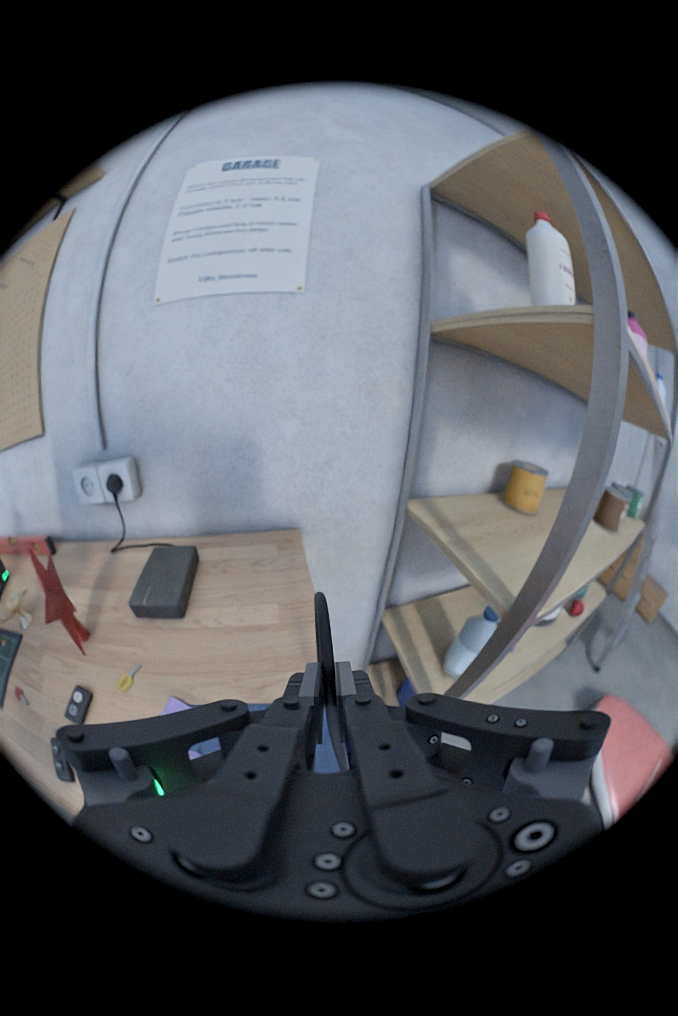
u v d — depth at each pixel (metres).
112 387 0.348
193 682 0.244
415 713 0.053
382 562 0.737
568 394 0.652
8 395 0.197
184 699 0.218
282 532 0.580
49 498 0.373
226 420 0.458
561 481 0.849
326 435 0.527
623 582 1.274
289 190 0.240
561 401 0.656
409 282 0.406
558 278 0.174
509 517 0.577
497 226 0.311
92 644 0.233
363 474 0.591
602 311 0.112
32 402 0.253
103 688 0.182
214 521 0.546
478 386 0.559
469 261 0.391
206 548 0.501
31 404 0.253
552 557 0.238
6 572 0.225
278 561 0.488
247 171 0.180
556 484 0.844
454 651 0.561
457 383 0.542
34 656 0.147
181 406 0.418
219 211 0.233
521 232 0.289
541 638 0.652
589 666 0.862
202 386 0.414
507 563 0.410
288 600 0.401
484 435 0.631
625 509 0.466
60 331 0.227
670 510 0.958
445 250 0.372
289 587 0.428
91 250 0.156
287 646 0.322
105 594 0.330
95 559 0.401
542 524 0.550
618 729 0.319
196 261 0.286
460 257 0.384
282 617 0.368
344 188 0.257
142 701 0.194
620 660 0.782
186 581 0.368
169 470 0.465
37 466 0.328
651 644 0.726
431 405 0.554
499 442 0.656
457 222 0.328
